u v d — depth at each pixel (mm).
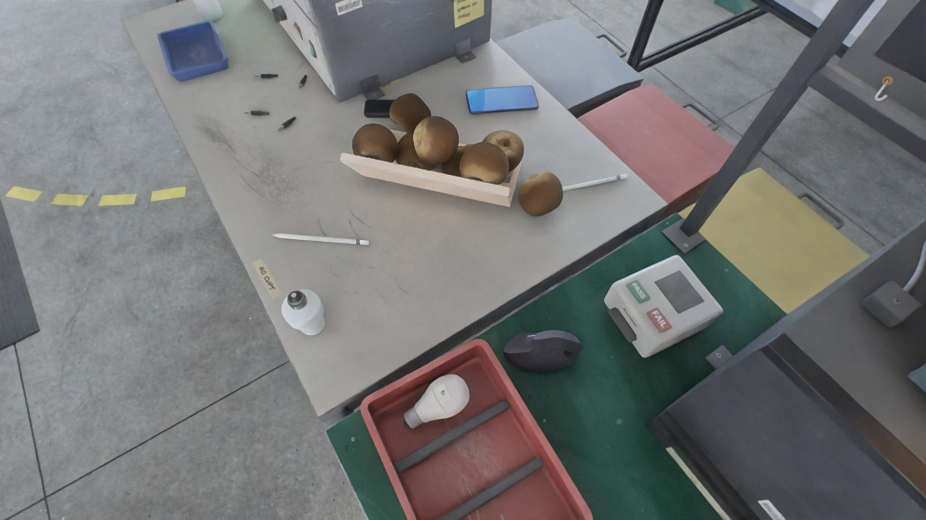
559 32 1529
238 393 1476
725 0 2518
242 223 882
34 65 2213
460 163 804
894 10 495
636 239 880
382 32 976
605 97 1414
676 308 732
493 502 653
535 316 798
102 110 2079
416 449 685
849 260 1121
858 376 416
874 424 396
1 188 1856
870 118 551
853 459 429
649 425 699
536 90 1080
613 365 758
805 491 503
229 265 1704
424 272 837
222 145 978
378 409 709
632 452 693
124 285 1656
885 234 1825
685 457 664
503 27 2434
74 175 1895
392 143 841
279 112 1029
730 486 618
